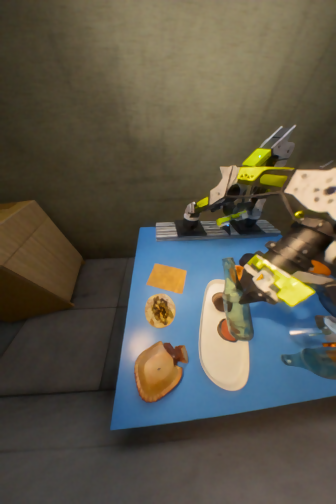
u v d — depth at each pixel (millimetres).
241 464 209
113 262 1523
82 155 748
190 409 258
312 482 170
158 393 260
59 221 1104
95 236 1278
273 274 172
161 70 527
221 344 341
